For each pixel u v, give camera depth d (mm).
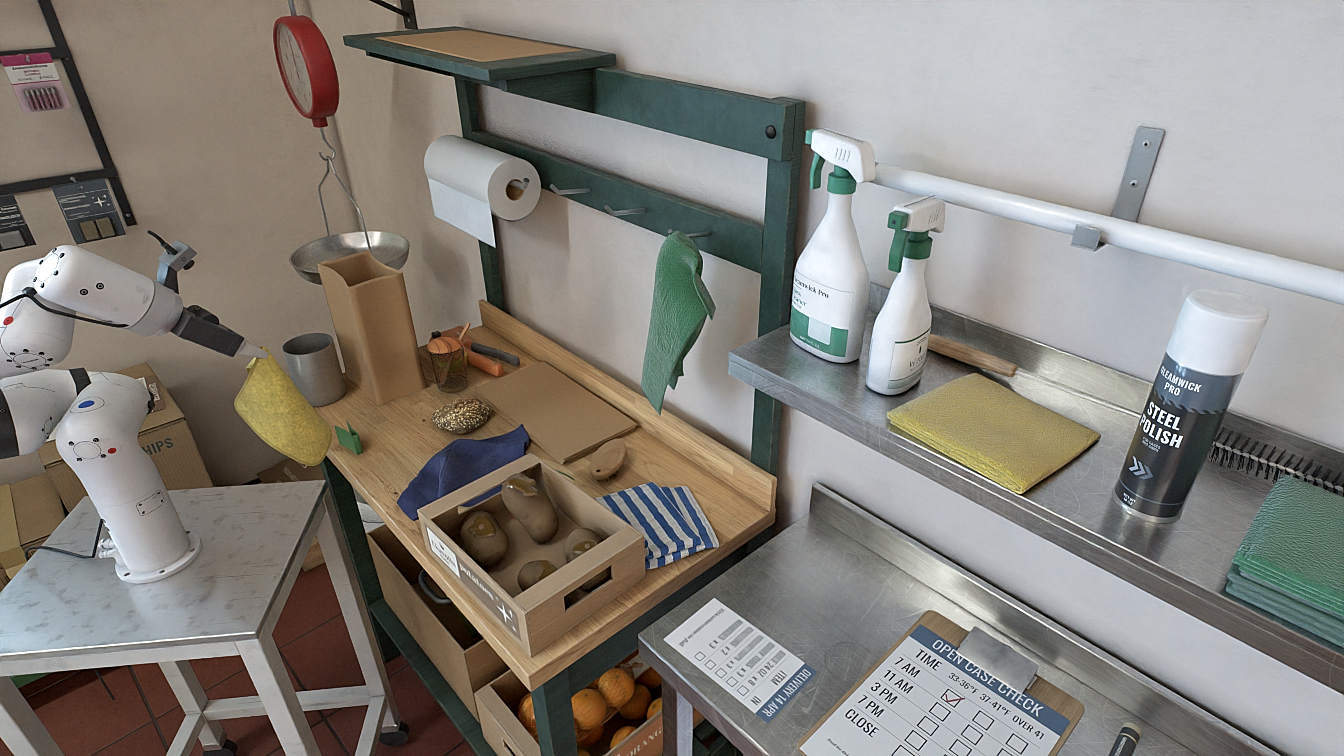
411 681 2049
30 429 1107
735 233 1173
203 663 2099
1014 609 1052
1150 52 726
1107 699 991
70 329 966
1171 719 933
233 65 2136
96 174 2012
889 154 973
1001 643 1042
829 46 982
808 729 954
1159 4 708
